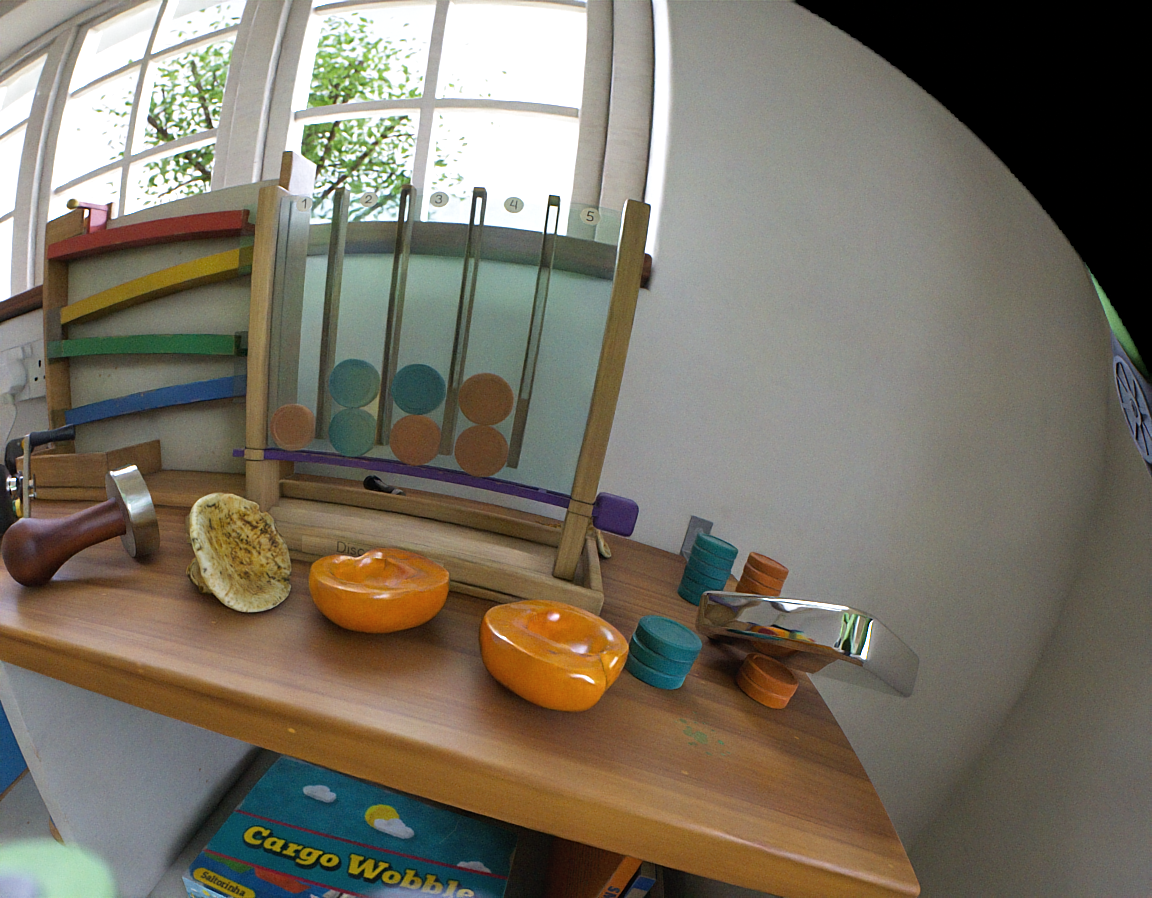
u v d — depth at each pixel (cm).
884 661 15.6
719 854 15.7
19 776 58.0
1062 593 23.8
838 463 33.2
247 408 29.1
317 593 21.0
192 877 43.0
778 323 28.1
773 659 23.4
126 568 27.4
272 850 46.4
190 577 24.6
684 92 15.0
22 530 22.3
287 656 20.8
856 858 14.5
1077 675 22.6
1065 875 21.4
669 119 18.4
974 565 30.4
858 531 35.9
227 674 19.4
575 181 37.3
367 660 21.1
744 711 21.7
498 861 47.9
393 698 19.2
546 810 17.1
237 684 19.0
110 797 39.7
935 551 32.4
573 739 18.4
